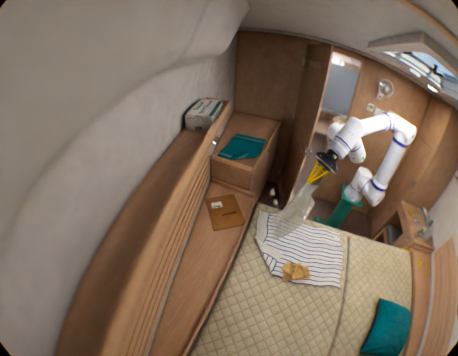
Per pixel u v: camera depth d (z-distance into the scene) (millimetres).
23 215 126
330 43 1133
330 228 1097
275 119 1961
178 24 223
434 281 501
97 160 298
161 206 414
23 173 79
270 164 2182
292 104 1763
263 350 535
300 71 1507
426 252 769
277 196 2315
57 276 177
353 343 462
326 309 670
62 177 211
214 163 1326
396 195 1417
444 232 655
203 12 276
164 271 690
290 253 957
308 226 1105
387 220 1467
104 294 229
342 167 1890
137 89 378
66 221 221
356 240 1001
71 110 122
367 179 1179
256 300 752
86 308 193
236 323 655
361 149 690
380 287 689
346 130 650
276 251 967
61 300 167
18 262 97
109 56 131
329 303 693
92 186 291
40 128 86
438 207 891
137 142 434
